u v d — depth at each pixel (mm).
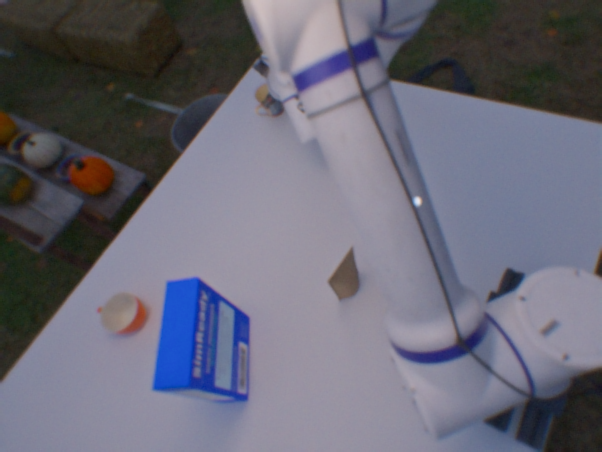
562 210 999
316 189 1203
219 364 818
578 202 1000
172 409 976
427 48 2553
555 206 1008
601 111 2036
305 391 927
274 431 900
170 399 989
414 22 536
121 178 1956
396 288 554
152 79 3042
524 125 1147
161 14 2936
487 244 1000
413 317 564
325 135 495
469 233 1025
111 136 2838
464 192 1086
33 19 3274
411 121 1249
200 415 954
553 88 2167
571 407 1456
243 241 1171
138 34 2829
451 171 1127
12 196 1688
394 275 544
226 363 853
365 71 456
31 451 1005
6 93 3433
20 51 3771
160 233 1257
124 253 1250
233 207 1242
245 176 1293
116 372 1058
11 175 1676
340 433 868
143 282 1180
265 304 1057
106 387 1044
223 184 1298
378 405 878
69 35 3072
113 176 1912
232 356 891
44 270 2366
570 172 1044
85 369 1083
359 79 445
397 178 493
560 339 571
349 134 475
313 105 483
